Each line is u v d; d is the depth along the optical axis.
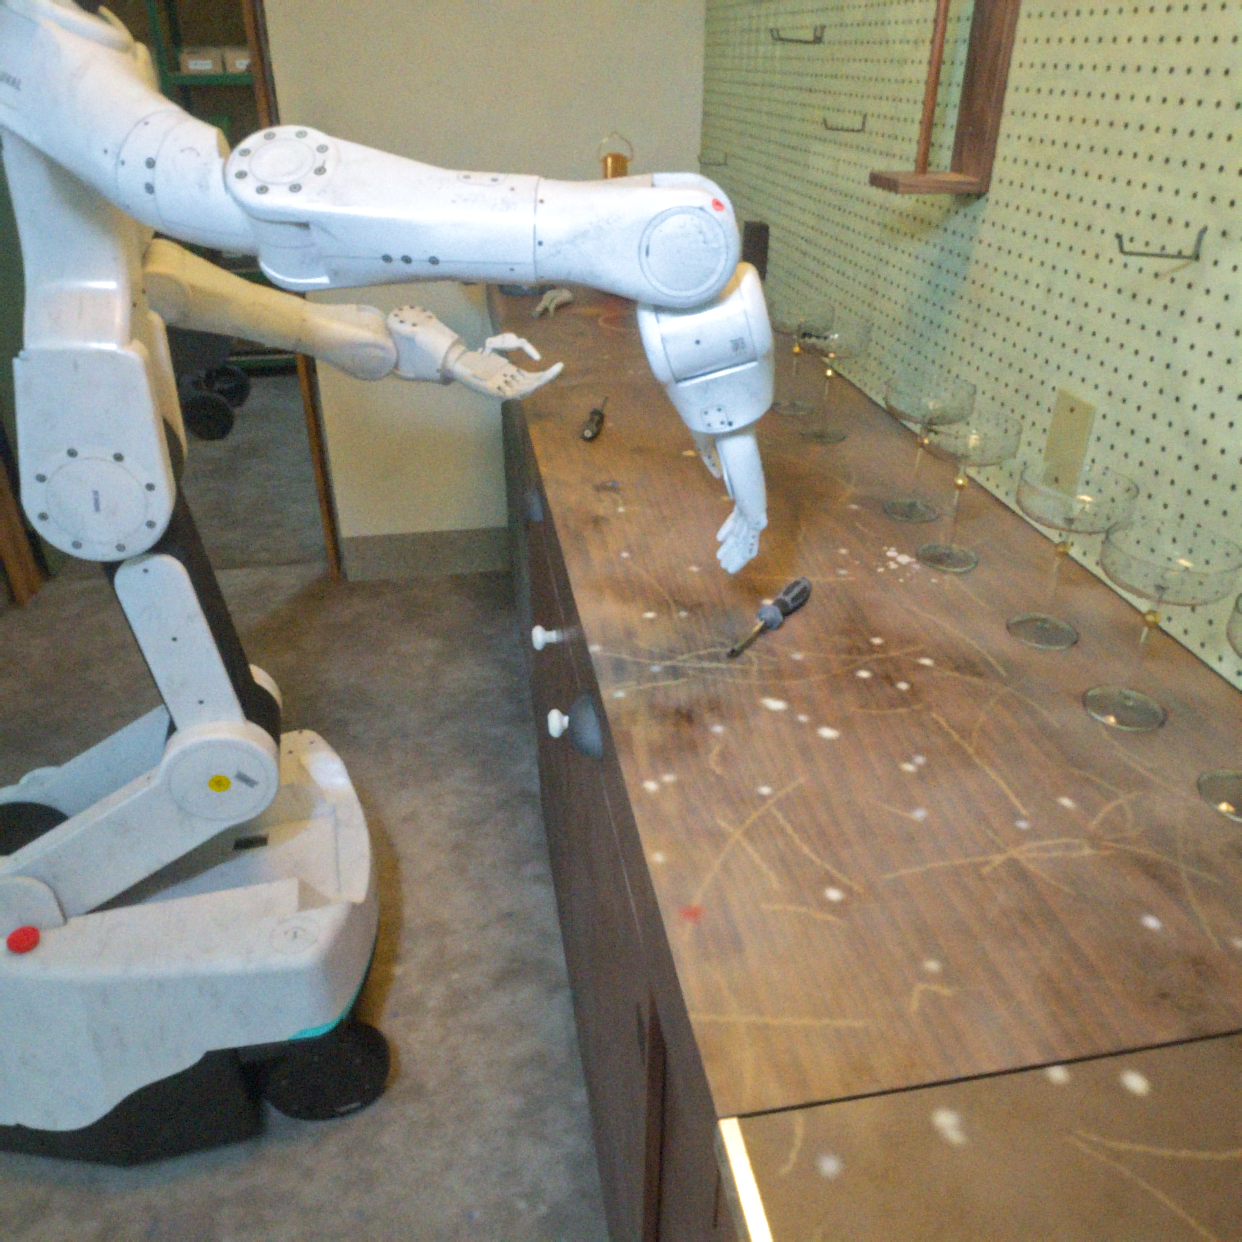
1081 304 1.093
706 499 1.297
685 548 1.170
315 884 1.534
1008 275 1.231
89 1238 1.357
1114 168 1.020
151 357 1.205
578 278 0.753
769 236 2.115
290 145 0.740
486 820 2.112
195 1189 1.419
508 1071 1.592
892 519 1.246
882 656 0.964
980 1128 0.541
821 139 1.787
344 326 1.490
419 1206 1.403
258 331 1.449
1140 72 0.969
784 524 1.231
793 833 0.746
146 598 1.226
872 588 1.086
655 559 1.144
